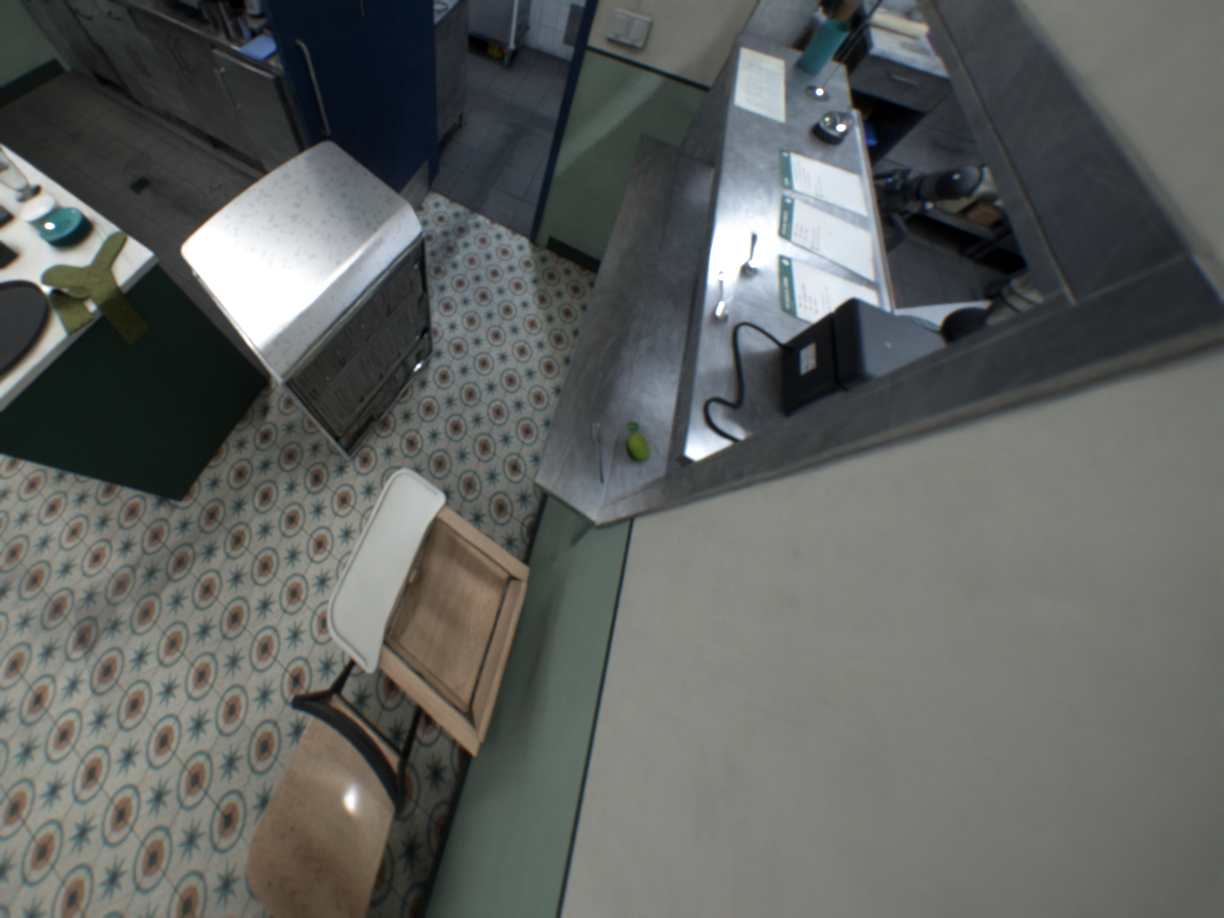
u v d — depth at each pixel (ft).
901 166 8.013
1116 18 0.802
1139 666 0.512
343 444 5.472
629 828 1.381
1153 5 0.746
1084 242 0.702
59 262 3.922
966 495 0.772
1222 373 0.527
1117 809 0.491
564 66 12.004
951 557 0.760
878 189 7.237
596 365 3.562
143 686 4.663
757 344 2.137
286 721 4.546
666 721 1.398
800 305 2.270
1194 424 0.536
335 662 4.821
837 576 0.974
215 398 5.583
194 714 4.554
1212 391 0.530
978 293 8.020
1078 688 0.555
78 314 3.594
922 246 8.640
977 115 1.010
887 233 8.808
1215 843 0.424
